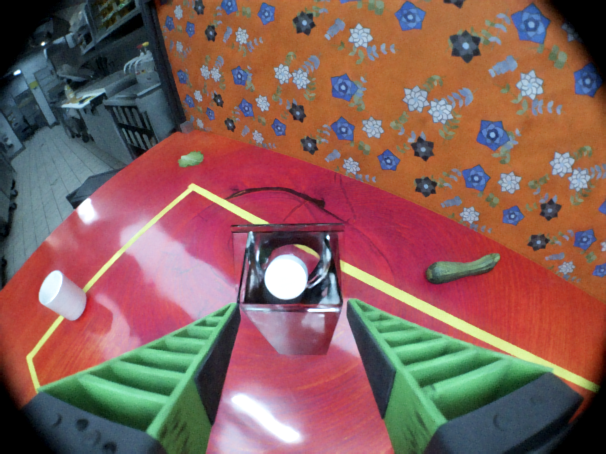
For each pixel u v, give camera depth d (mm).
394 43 306
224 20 424
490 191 376
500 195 366
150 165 691
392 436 51
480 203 407
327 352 328
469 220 449
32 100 5391
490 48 220
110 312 367
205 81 613
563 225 294
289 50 419
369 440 238
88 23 1258
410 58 311
